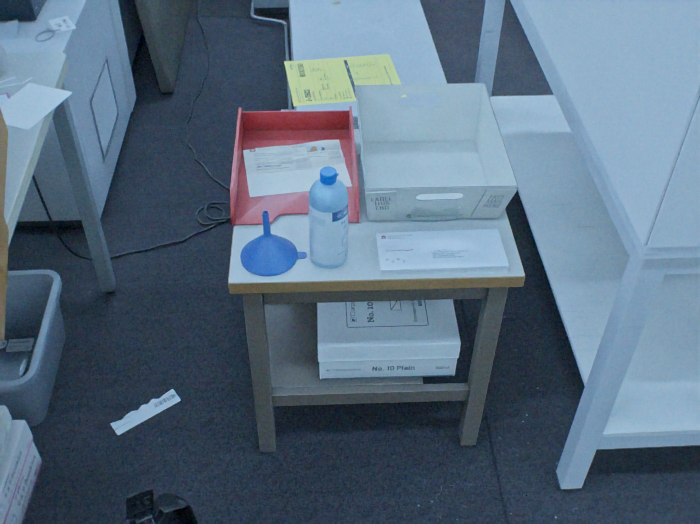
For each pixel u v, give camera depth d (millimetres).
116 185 2645
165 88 3025
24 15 2196
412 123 1785
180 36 3308
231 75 3179
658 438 1686
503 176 1576
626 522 1768
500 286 1501
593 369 1572
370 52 2108
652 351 1828
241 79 3157
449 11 3619
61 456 1877
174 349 2124
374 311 1777
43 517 1762
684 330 1877
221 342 2144
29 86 1695
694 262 1331
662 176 1205
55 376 2043
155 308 2234
